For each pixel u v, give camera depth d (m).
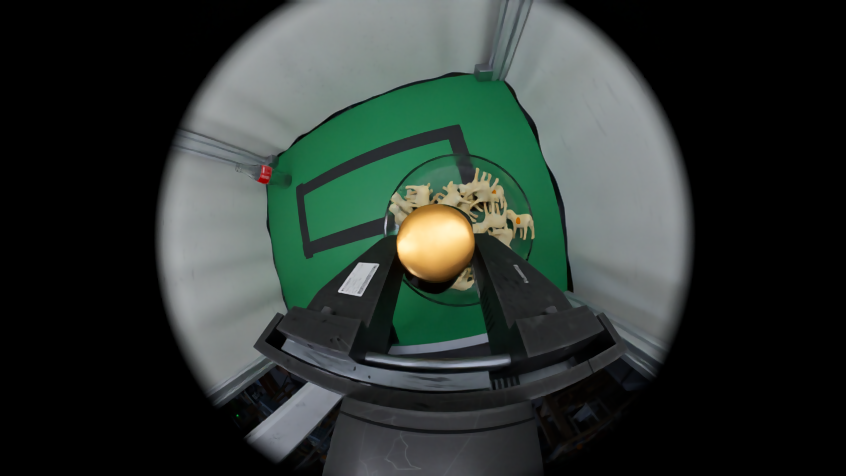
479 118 0.286
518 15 0.084
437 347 0.321
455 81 0.287
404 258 0.058
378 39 0.158
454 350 1.159
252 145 0.261
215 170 0.179
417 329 0.322
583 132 0.144
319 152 0.340
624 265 0.121
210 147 0.133
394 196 0.256
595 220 0.182
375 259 0.084
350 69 0.210
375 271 0.075
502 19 0.107
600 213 0.168
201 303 0.114
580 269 0.237
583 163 0.177
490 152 0.288
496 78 0.262
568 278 0.872
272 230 0.375
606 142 0.113
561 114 0.175
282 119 0.251
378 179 0.320
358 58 0.188
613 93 0.061
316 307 0.054
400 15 0.113
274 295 0.347
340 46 0.145
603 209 0.160
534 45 0.126
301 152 0.349
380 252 0.091
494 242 0.093
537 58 0.140
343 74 0.216
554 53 0.103
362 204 0.327
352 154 0.326
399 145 0.311
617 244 0.136
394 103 0.309
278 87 0.164
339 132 0.330
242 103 0.135
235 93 0.100
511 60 0.201
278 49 0.087
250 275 0.282
